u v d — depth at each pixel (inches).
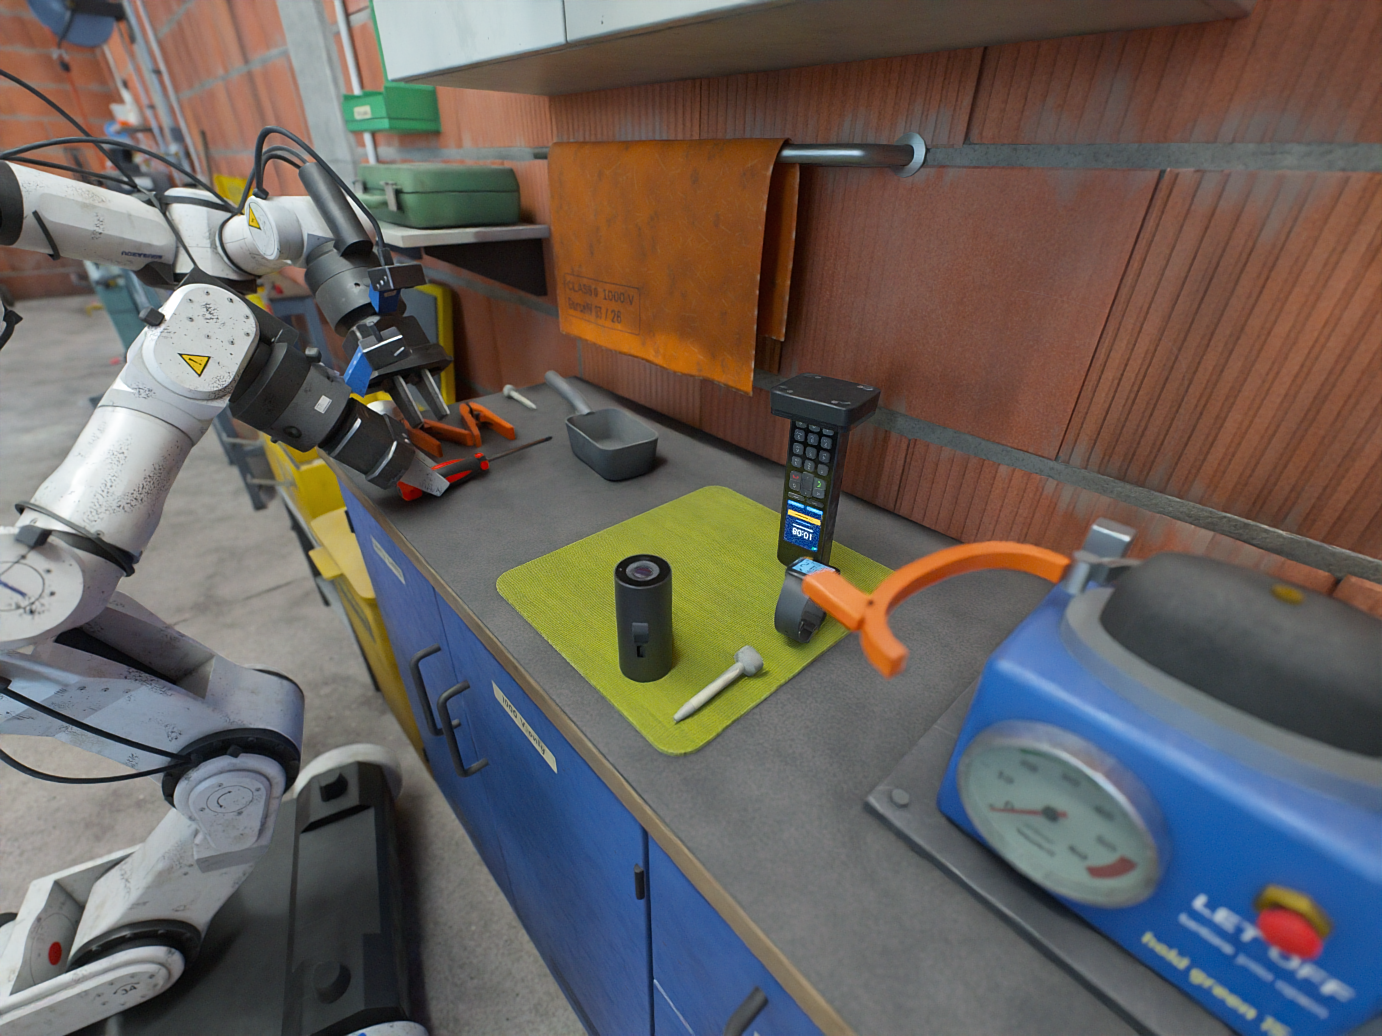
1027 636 12.12
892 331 24.45
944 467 24.78
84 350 171.46
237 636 70.51
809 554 22.10
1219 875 9.79
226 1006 34.44
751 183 22.76
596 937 25.43
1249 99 15.17
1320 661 9.08
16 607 14.69
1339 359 15.54
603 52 20.94
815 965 11.79
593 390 41.08
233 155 103.76
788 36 17.82
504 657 19.57
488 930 44.01
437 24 25.06
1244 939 9.84
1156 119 16.56
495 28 22.23
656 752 15.98
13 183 25.38
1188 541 19.37
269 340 23.06
